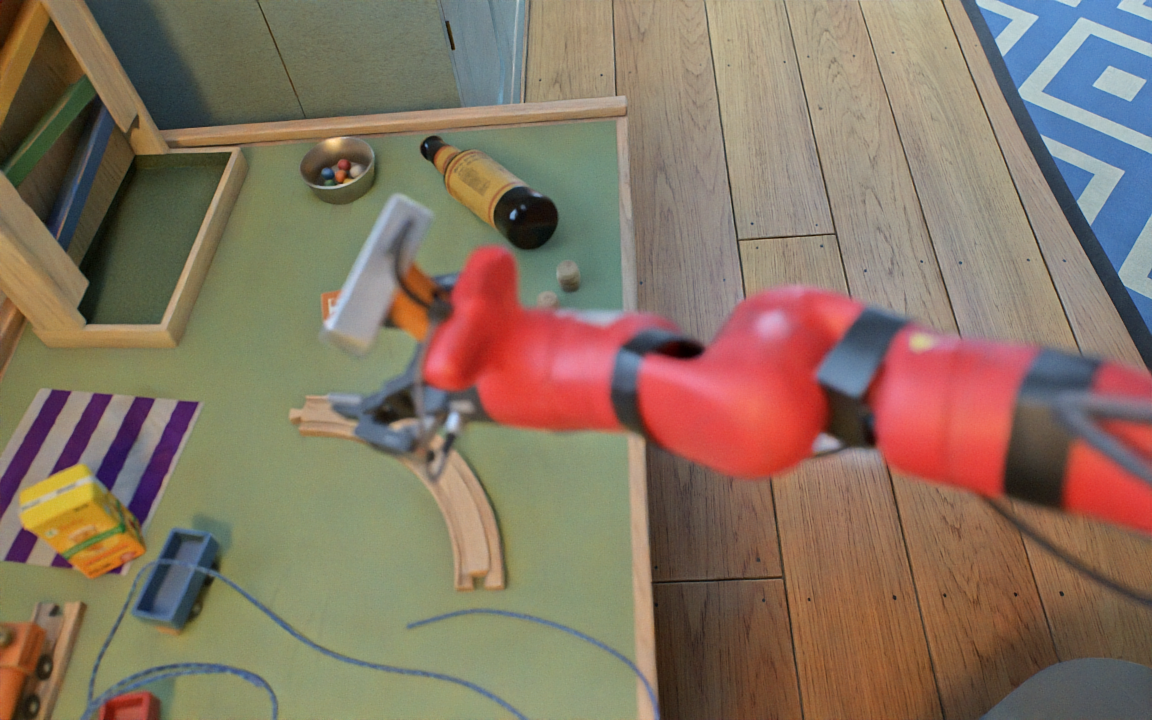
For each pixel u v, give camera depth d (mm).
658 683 1299
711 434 456
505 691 757
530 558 823
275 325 1009
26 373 1001
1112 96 1898
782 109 1973
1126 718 944
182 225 1103
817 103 1975
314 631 801
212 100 1354
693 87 2041
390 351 973
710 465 483
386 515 861
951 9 2120
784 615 1339
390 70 1313
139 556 859
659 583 1385
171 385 973
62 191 1006
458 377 517
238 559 848
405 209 538
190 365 987
